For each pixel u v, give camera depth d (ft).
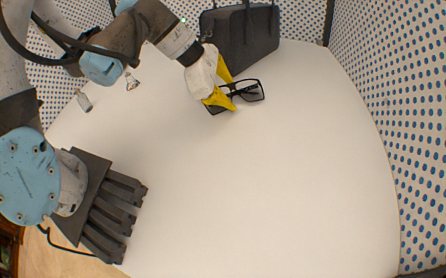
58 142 1.229
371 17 0.756
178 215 0.757
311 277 0.479
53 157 0.282
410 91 0.518
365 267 0.410
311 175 0.820
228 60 1.311
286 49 1.913
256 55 1.565
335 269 0.469
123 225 0.630
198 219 0.739
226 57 1.313
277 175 0.850
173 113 1.247
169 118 1.215
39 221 0.200
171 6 2.116
